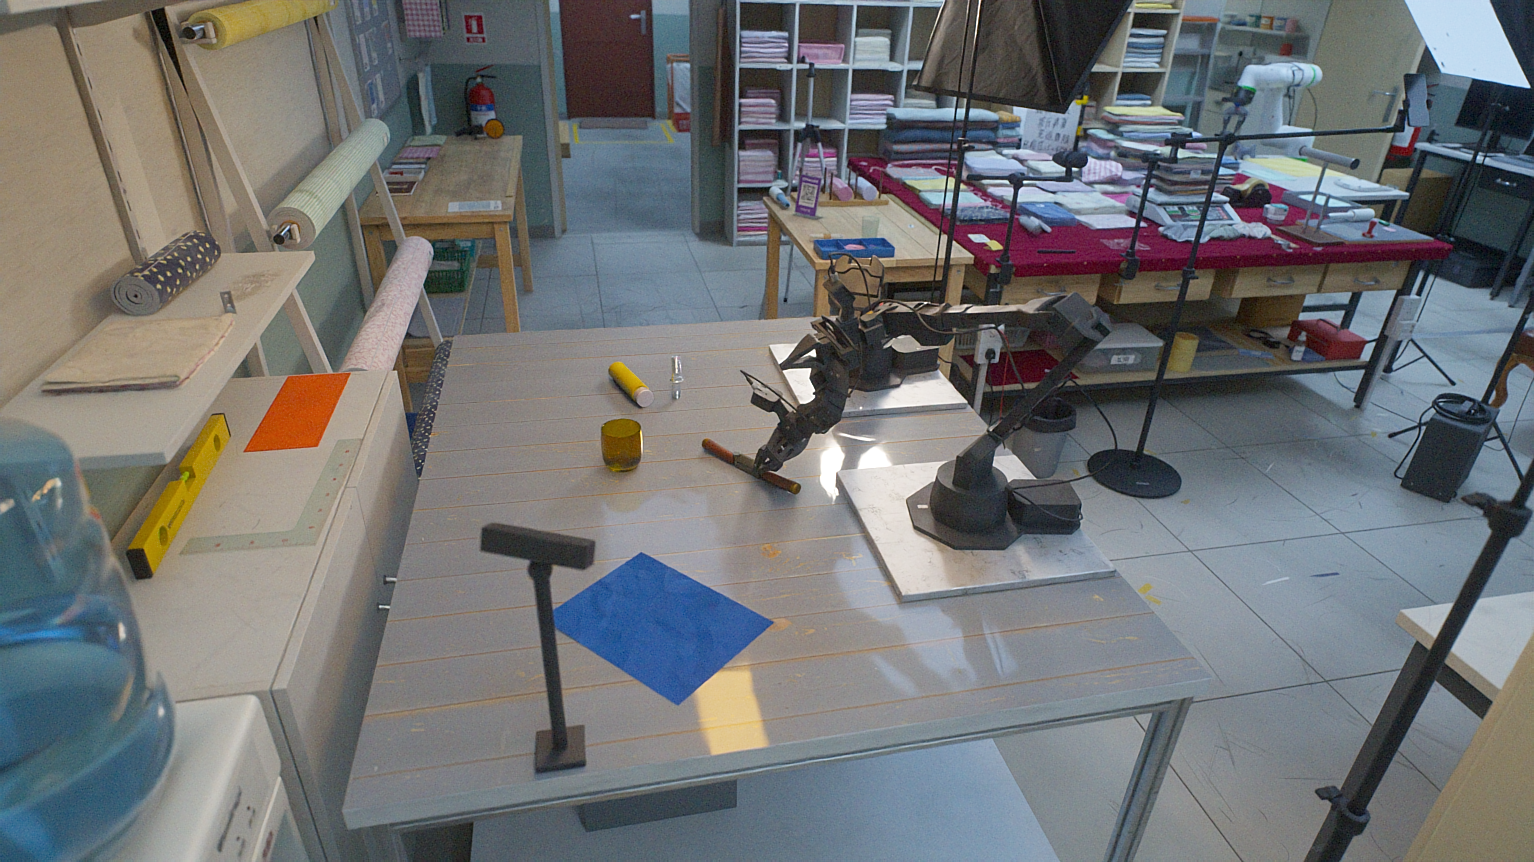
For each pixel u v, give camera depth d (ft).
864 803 5.771
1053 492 5.117
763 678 4.055
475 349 7.143
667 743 3.708
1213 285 11.770
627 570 4.710
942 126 14.559
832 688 4.016
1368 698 7.795
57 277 4.342
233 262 5.486
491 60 16.994
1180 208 11.998
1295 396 13.205
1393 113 18.628
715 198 19.228
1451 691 4.811
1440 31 11.919
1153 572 9.288
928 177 13.558
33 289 4.142
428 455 5.675
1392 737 3.793
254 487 5.120
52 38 4.457
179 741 3.256
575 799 3.665
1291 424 12.390
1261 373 12.354
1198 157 11.793
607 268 17.209
